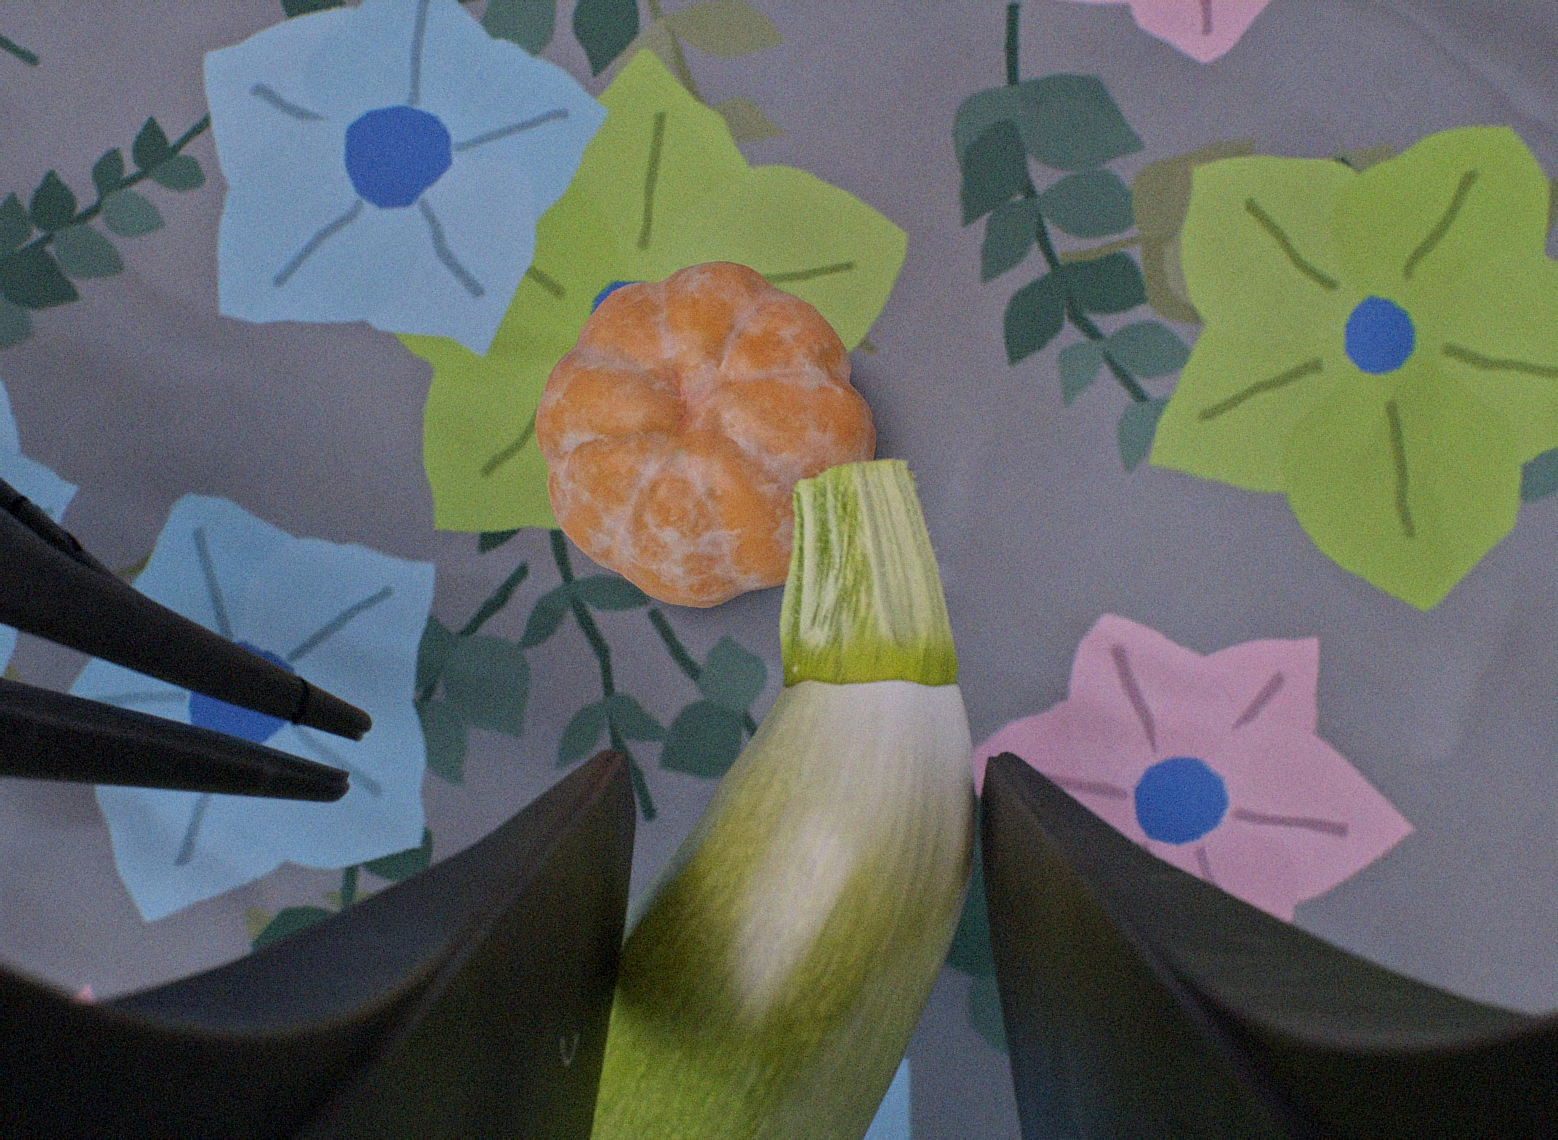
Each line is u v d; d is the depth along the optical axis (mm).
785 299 239
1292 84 272
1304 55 270
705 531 229
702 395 231
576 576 269
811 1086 134
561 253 278
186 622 124
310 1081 63
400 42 287
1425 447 261
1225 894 94
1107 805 256
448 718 267
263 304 281
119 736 120
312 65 287
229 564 274
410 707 268
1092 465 265
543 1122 108
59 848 268
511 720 266
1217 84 273
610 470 229
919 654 143
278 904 264
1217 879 253
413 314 279
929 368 270
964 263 272
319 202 283
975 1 279
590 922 123
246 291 282
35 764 114
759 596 266
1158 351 267
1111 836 109
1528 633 255
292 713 134
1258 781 255
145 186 286
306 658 270
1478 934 249
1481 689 254
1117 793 256
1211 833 254
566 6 285
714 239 276
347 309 280
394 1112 71
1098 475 265
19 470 280
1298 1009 70
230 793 130
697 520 228
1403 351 263
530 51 285
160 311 282
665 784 262
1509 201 263
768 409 227
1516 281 263
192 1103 51
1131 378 267
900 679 142
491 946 89
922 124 277
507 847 106
